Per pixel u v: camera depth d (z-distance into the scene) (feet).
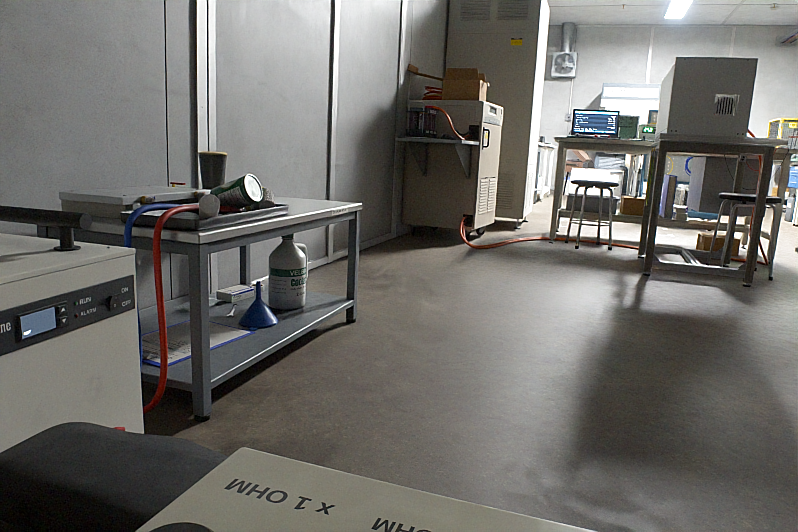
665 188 14.061
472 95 12.306
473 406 4.551
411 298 7.785
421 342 6.019
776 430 4.328
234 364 4.441
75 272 2.569
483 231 14.050
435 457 3.759
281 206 4.897
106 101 5.080
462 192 12.676
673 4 27.073
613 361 5.712
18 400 2.335
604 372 5.404
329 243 9.771
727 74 8.874
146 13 5.397
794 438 4.205
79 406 2.664
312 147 8.900
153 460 1.811
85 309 2.639
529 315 7.232
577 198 14.297
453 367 5.361
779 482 3.597
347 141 10.107
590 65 33.455
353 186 10.577
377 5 10.692
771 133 30.170
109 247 2.897
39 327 2.390
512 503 3.290
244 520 0.766
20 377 2.336
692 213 17.575
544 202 25.299
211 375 4.208
